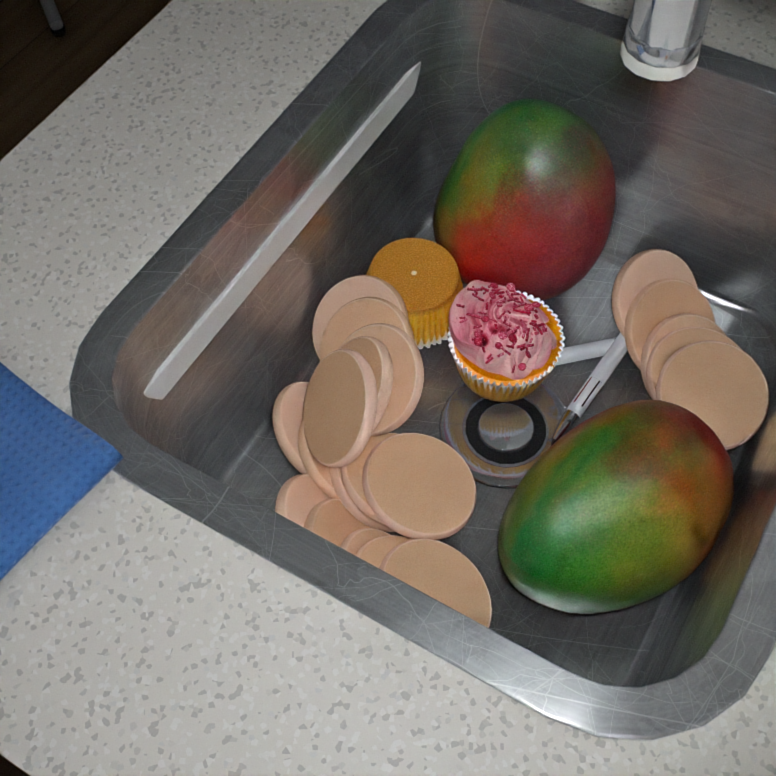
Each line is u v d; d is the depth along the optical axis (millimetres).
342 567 381
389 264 581
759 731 347
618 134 579
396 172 613
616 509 451
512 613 523
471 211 565
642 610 522
